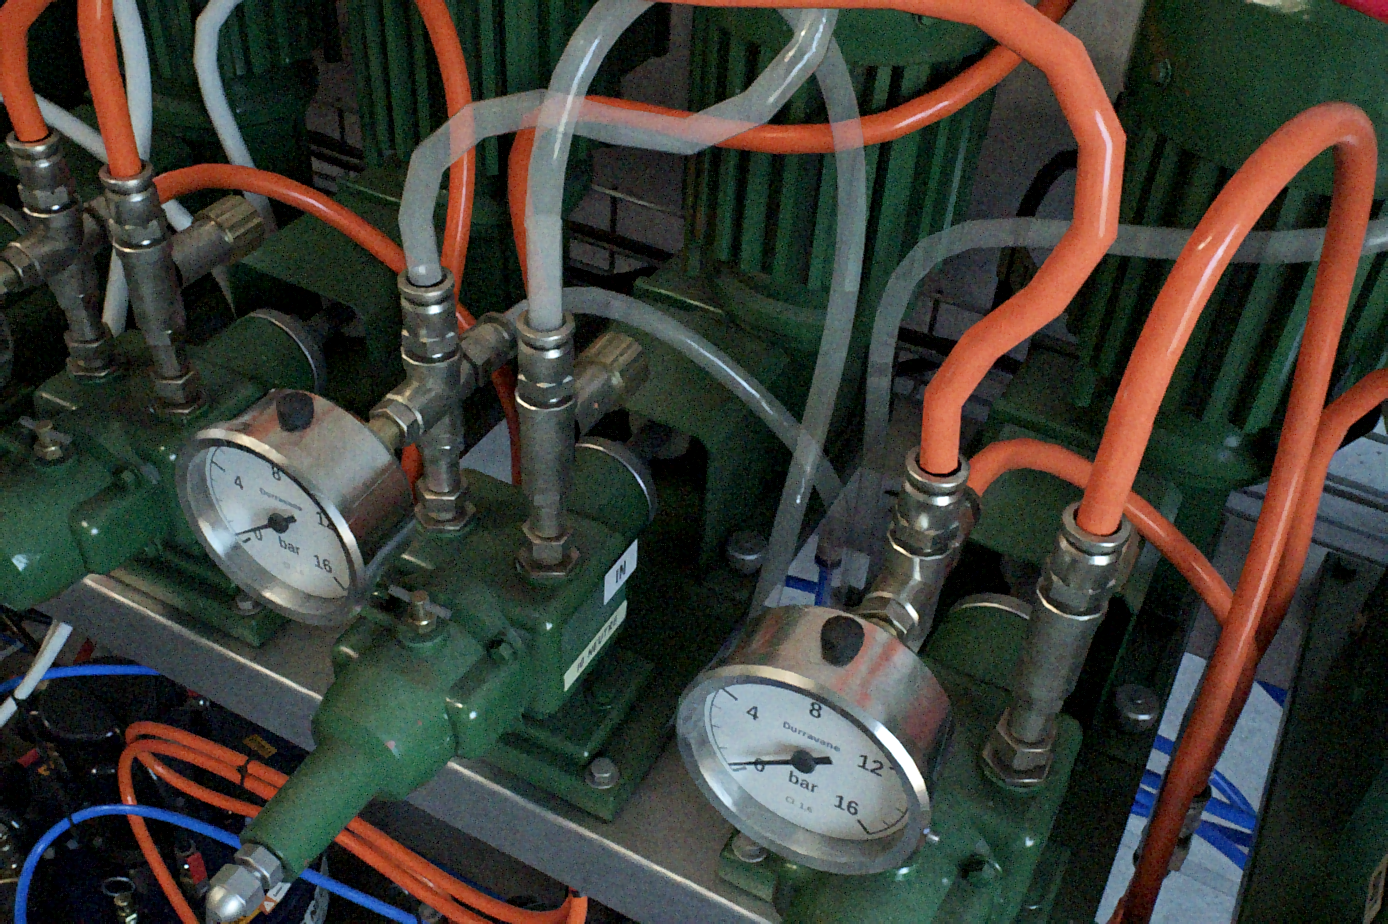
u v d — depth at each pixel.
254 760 0.976
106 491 0.488
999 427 0.525
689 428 0.511
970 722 0.411
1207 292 0.295
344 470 0.364
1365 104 0.382
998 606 0.462
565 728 0.486
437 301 0.404
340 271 0.580
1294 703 0.527
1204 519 0.514
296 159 0.715
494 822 0.507
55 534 0.475
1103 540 0.331
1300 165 0.296
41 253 0.469
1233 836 0.730
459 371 0.425
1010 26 0.282
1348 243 0.364
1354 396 0.434
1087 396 0.496
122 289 0.608
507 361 0.654
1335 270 0.373
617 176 0.847
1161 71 0.414
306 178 0.726
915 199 0.500
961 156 0.497
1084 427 0.523
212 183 0.528
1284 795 0.492
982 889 0.384
